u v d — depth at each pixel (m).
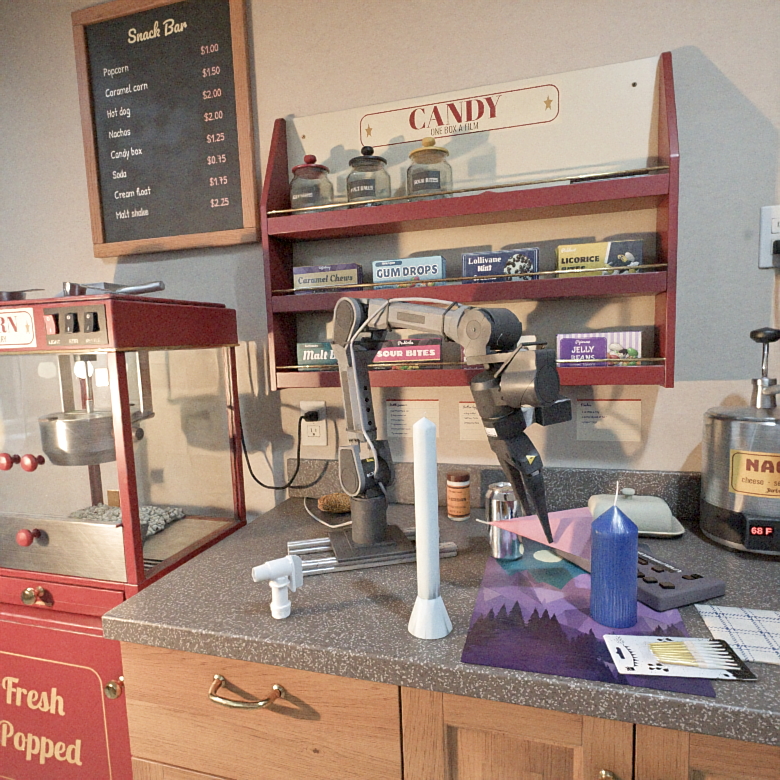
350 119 1.218
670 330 0.976
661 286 0.972
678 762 0.605
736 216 1.033
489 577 0.873
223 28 1.279
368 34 1.194
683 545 0.978
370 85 1.206
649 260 1.077
